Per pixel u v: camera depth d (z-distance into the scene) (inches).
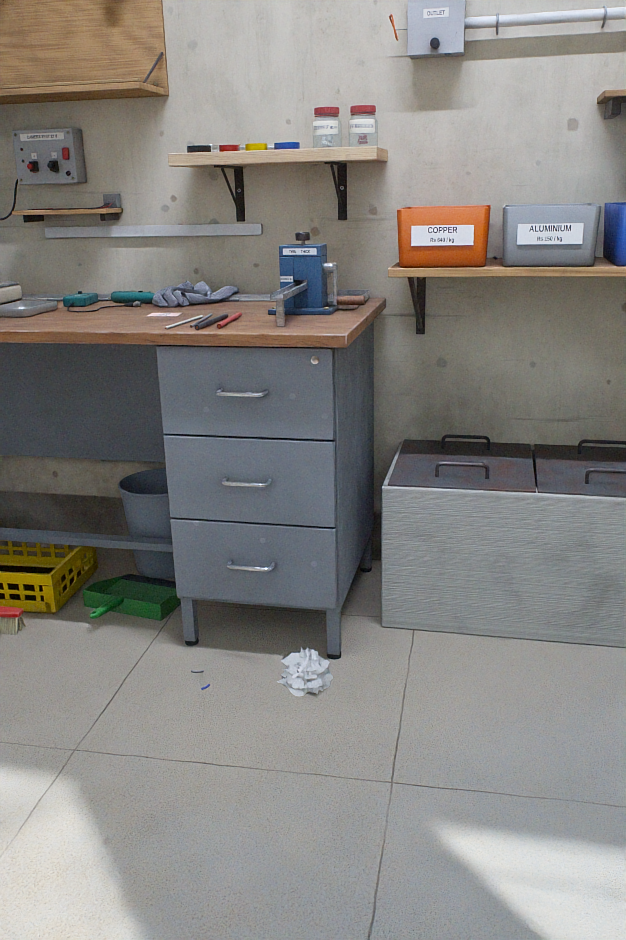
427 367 90.42
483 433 91.39
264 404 70.85
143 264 93.62
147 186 90.74
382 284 88.65
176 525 76.41
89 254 94.61
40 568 98.03
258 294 89.46
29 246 95.86
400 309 89.08
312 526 73.91
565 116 79.95
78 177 89.98
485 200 83.85
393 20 76.94
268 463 72.49
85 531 106.45
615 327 85.00
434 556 80.18
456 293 87.31
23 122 91.45
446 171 83.77
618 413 87.63
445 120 82.31
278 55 83.72
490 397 89.98
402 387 91.71
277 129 85.98
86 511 105.47
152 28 84.96
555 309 85.70
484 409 90.53
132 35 85.59
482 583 79.99
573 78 78.80
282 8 82.28
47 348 96.75
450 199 84.52
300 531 73.90
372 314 79.18
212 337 68.88
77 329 72.14
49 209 90.13
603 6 76.22
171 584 93.80
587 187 81.48
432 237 75.12
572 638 79.79
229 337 68.57
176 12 84.50
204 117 87.16
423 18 77.27
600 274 72.71
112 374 96.02
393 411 92.78
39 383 98.42
